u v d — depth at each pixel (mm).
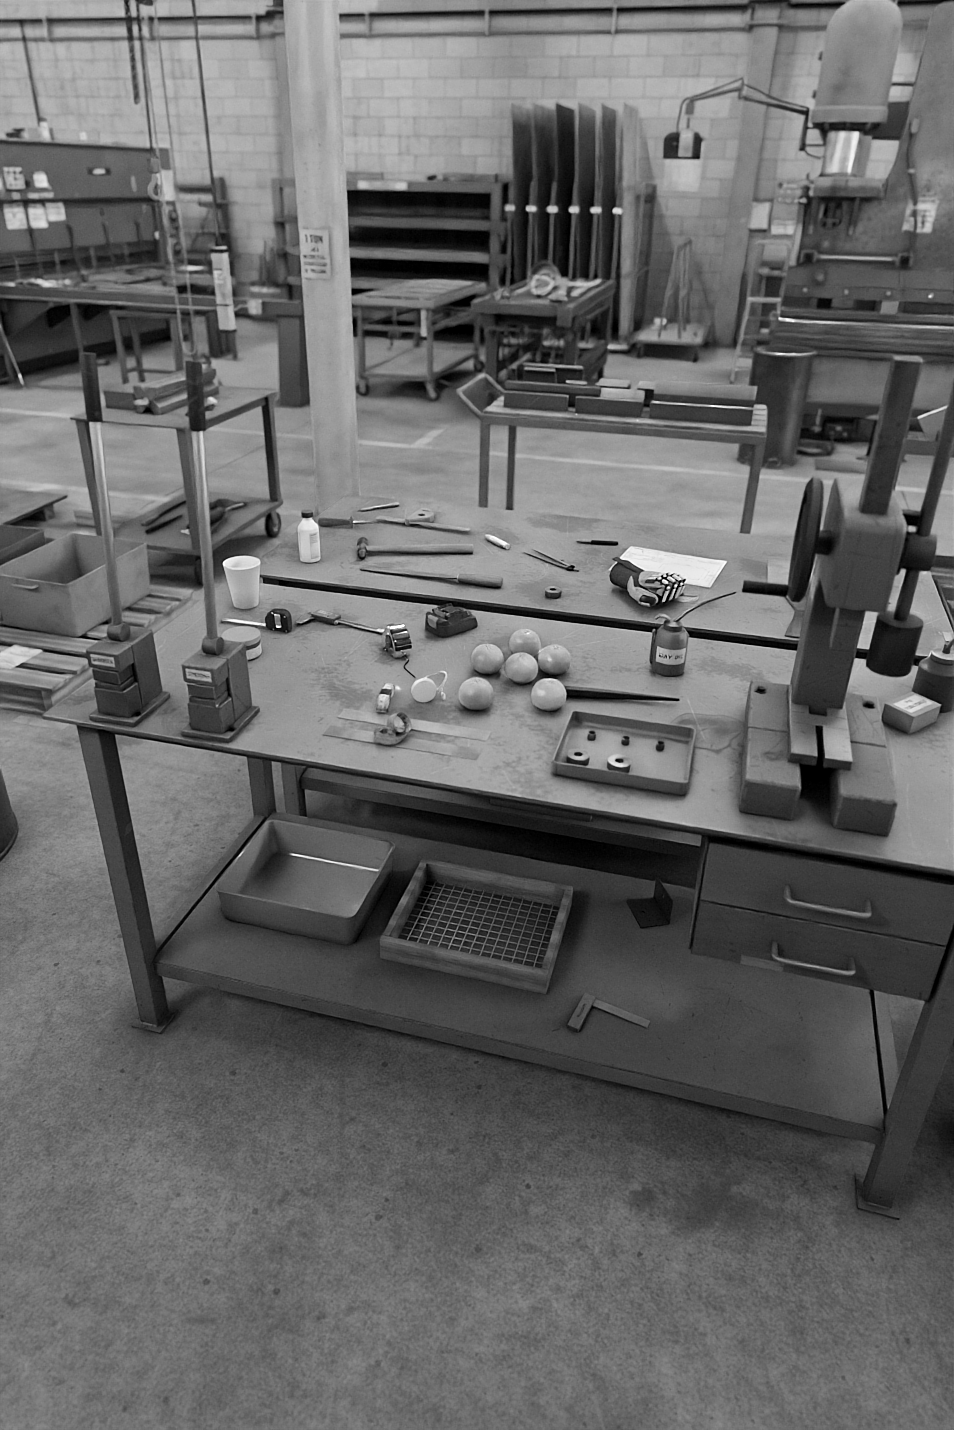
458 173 11773
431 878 2492
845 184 6869
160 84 12618
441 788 1765
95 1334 1706
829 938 1671
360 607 2358
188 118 12722
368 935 2318
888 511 1450
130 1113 2103
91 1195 1935
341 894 2444
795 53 10674
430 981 2189
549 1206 1929
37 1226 1877
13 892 2737
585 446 7415
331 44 3895
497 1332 1719
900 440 1381
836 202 7049
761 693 1846
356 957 2253
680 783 1644
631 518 5857
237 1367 1662
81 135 9802
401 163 12278
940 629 2300
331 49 3903
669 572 2599
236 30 12076
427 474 6645
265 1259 1826
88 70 12781
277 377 9694
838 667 1719
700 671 2082
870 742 1692
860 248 7137
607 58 11162
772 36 10418
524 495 6244
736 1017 2111
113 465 6704
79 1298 1759
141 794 3177
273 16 11763
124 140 13080
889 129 7583
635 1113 2124
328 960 2242
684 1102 2152
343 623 2258
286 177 12449
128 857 2075
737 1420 1605
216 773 3295
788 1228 1898
